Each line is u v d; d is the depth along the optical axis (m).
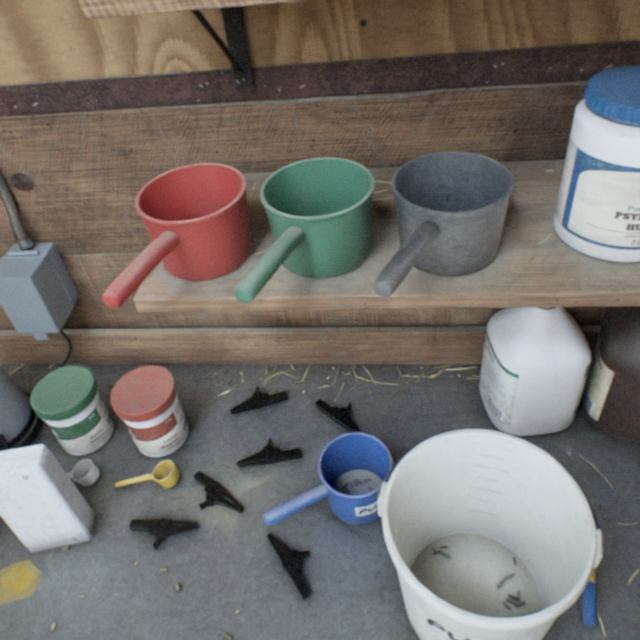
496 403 1.053
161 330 1.248
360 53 0.854
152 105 0.933
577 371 0.971
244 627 0.881
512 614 0.853
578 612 0.851
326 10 0.820
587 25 0.802
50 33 0.877
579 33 0.810
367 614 0.877
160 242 0.707
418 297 0.725
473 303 0.723
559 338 0.959
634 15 0.789
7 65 0.915
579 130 0.682
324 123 0.930
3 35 0.885
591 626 0.832
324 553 0.952
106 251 1.144
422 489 0.854
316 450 1.096
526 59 0.835
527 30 0.813
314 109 0.916
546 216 0.817
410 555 0.903
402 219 0.728
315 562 0.942
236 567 0.949
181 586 0.936
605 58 0.824
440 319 1.179
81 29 0.869
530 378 0.972
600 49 0.817
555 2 0.787
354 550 0.950
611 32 0.805
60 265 1.160
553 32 0.812
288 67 0.874
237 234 0.768
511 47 0.830
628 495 0.973
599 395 1.017
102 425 1.132
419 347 1.194
